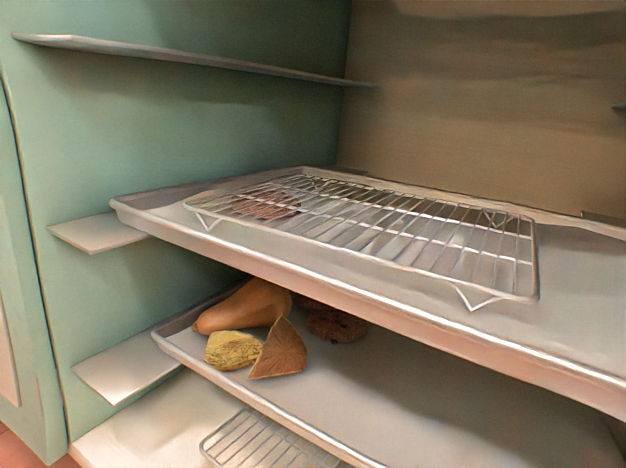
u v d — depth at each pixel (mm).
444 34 632
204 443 426
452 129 661
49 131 321
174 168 448
